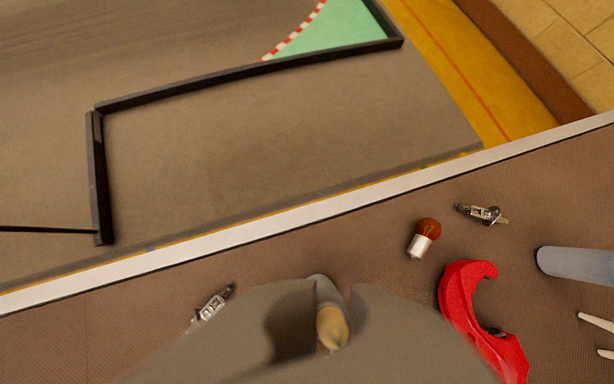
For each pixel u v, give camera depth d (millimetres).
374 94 1219
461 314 139
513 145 204
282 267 163
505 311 154
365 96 1211
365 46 1266
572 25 1030
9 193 970
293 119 1143
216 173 1030
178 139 1090
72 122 1118
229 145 1083
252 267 162
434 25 1474
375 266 164
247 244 170
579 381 138
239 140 1094
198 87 1186
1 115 1129
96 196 901
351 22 1434
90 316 146
